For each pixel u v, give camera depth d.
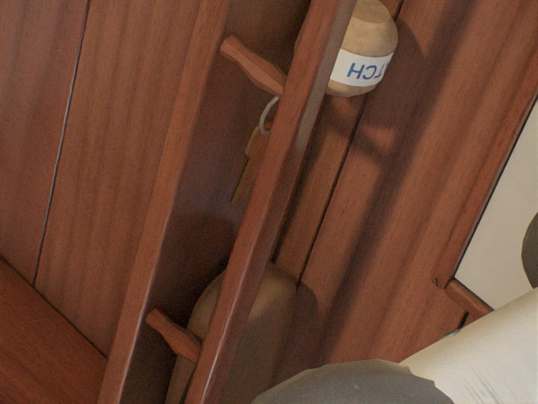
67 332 0.902
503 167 0.623
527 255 0.231
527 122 0.606
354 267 0.719
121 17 0.769
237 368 0.700
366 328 0.729
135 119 0.793
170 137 0.617
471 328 0.146
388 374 0.136
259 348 0.701
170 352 0.730
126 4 0.762
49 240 0.895
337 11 0.530
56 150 0.854
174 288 0.687
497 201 0.633
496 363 0.138
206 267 0.699
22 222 0.908
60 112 0.838
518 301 0.149
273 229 0.609
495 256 0.645
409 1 0.633
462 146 0.643
